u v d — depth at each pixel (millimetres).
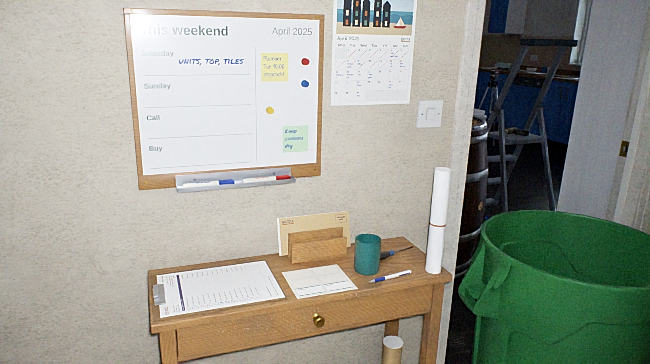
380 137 1498
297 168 1410
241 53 1269
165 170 1286
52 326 1314
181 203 1342
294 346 1606
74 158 1216
